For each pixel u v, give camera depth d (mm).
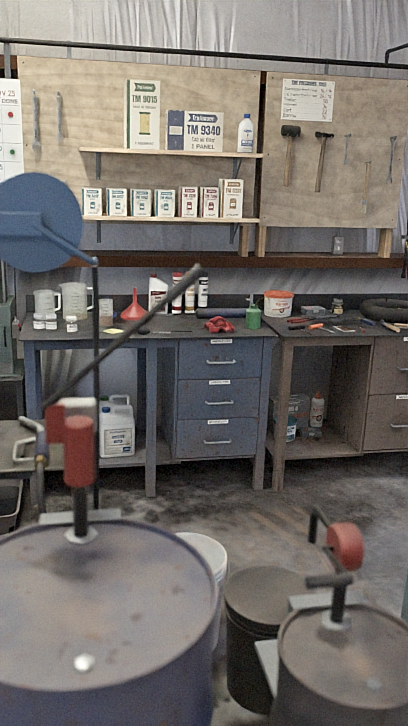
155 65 3489
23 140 3473
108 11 3578
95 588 1434
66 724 1171
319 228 4156
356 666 1506
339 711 1400
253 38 3760
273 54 3813
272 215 3841
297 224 3884
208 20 3686
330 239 4200
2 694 1171
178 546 1600
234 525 3335
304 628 1623
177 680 1259
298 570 2985
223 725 2152
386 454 4220
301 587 2252
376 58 3929
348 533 1552
